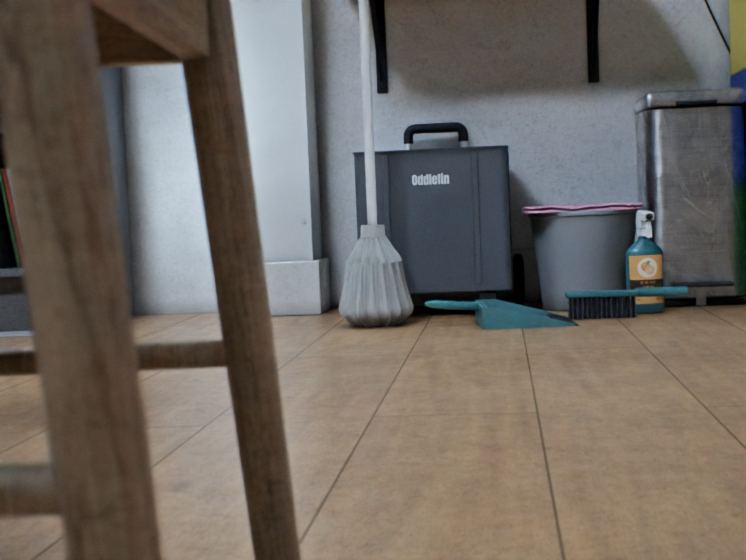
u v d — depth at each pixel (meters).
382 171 3.118
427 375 2.101
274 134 3.361
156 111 3.573
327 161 3.533
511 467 1.354
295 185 3.365
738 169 3.127
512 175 3.483
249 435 0.770
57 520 1.202
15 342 2.959
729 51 3.382
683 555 1.000
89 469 0.396
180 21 0.660
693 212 3.139
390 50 3.494
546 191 3.476
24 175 0.392
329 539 1.092
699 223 3.140
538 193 3.479
